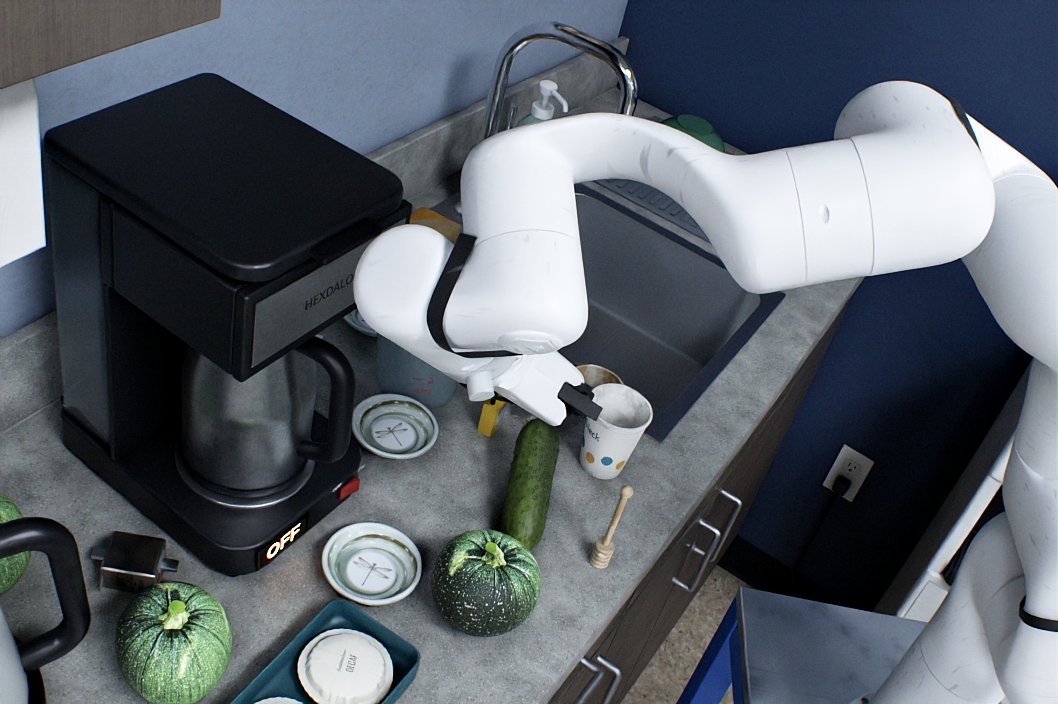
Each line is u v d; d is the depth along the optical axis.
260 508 0.972
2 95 0.603
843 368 1.991
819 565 2.218
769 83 1.834
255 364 0.798
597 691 1.459
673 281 1.626
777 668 1.045
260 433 0.923
